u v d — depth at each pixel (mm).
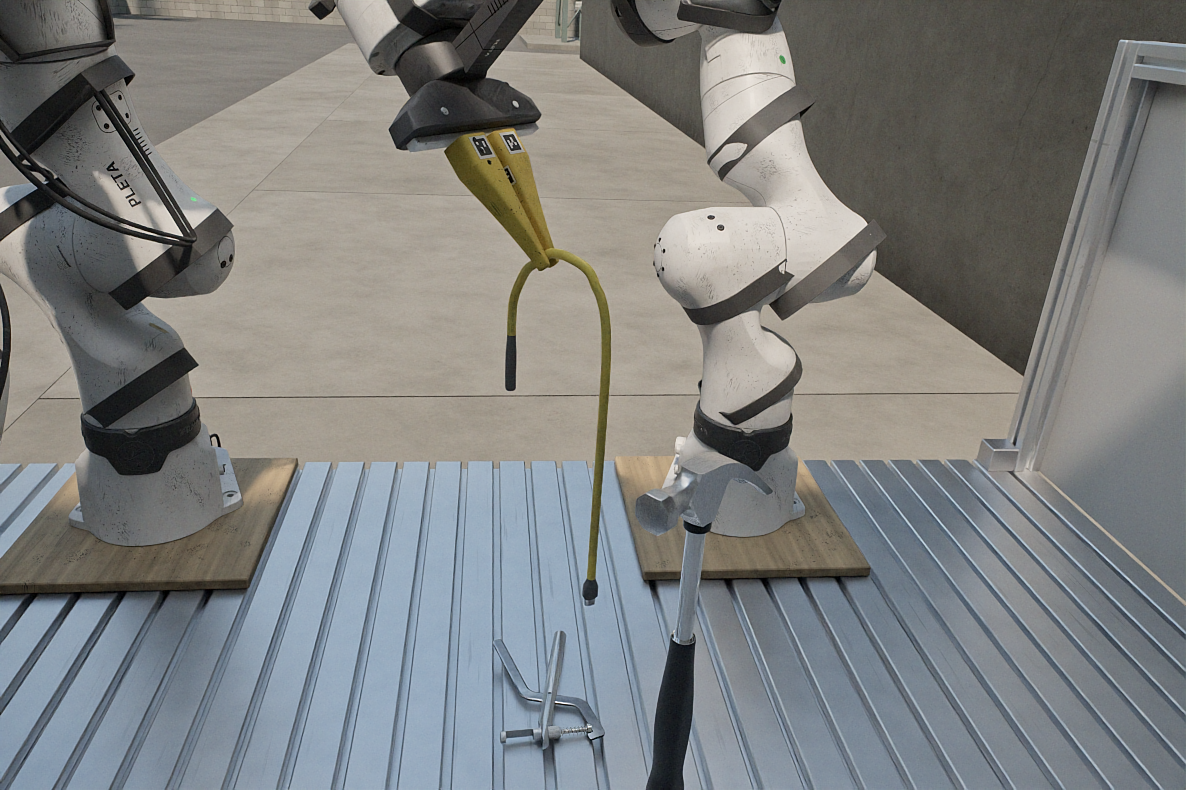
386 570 1003
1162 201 1069
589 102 12833
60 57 773
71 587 936
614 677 867
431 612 941
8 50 747
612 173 8021
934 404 3741
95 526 1006
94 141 818
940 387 3911
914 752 801
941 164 4776
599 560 1042
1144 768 801
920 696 866
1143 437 1098
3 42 739
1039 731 833
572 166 8228
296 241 5466
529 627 927
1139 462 1104
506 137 637
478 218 6242
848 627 955
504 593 977
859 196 5781
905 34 5166
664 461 1242
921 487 1242
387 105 11361
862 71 5731
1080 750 819
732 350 996
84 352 917
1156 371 1077
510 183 624
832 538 1087
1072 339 1214
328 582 978
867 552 1088
